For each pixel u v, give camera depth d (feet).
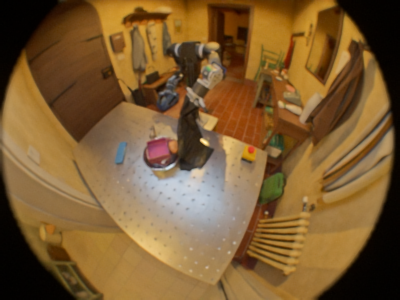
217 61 1.741
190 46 1.877
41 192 0.446
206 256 1.083
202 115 4.080
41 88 1.288
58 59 1.468
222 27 8.047
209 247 1.169
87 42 2.233
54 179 0.773
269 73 4.940
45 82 1.372
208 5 4.912
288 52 4.209
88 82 3.346
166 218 1.443
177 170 1.935
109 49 3.416
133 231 1.270
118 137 2.454
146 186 1.751
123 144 2.195
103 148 2.258
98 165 1.970
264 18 4.217
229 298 0.828
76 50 2.009
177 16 5.501
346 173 0.624
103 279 1.261
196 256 1.087
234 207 1.518
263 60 6.340
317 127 1.528
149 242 1.191
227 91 8.338
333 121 1.209
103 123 2.850
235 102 7.356
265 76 5.145
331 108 1.127
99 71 3.601
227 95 7.932
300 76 3.348
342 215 0.532
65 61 1.823
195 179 1.830
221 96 7.833
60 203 0.727
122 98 5.597
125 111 3.113
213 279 0.830
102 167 1.945
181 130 1.587
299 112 2.441
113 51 3.642
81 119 3.690
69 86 2.544
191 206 1.562
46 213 0.433
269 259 1.326
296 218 1.435
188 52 2.005
